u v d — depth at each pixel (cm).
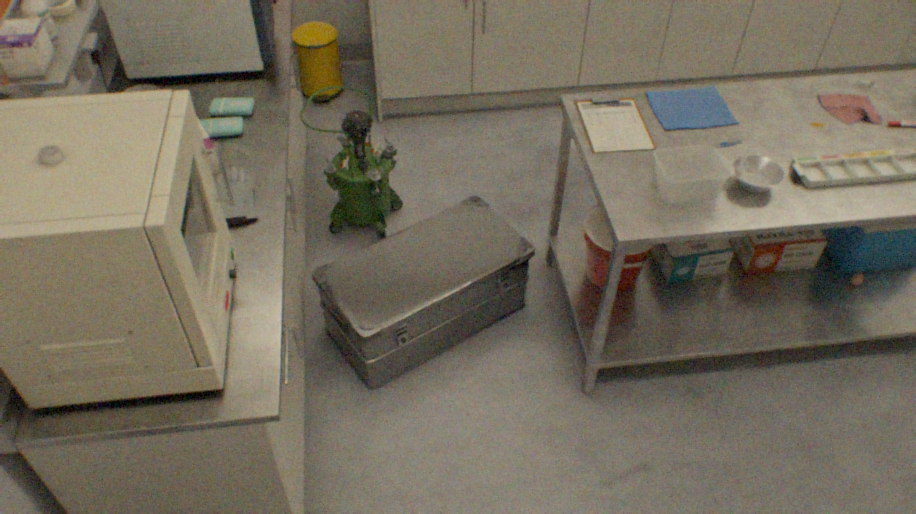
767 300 309.1
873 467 279.7
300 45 415.4
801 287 314.1
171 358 179.4
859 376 307.8
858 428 291.1
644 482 274.9
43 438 182.7
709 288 313.4
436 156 404.6
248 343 202.8
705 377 307.0
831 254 326.1
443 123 425.1
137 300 164.2
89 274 157.0
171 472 199.9
